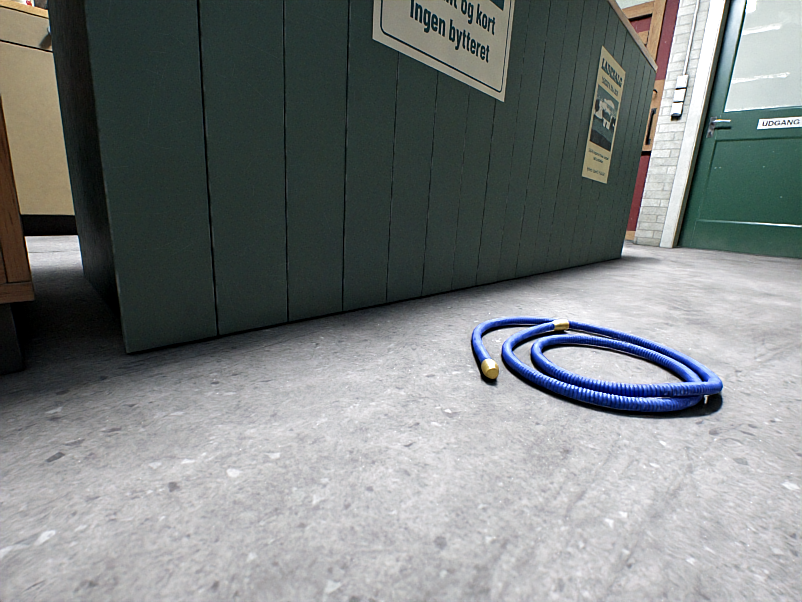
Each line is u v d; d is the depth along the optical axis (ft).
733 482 0.914
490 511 0.793
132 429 0.997
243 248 1.670
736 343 2.040
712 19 8.807
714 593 0.629
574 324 2.095
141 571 0.616
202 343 1.621
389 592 0.611
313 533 0.715
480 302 2.654
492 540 0.721
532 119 3.244
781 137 8.881
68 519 0.705
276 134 1.663
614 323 2.307
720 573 0.667
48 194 4.941
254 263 1.723
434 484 0.864
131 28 1.224
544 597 0.614
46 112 4.747
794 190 8.881
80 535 0.673
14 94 4.502
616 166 5.177
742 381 1.532
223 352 1.540
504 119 2.929
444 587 0.624
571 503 0.826
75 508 0.731
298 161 1.770
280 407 1.153
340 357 1.559
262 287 1.777
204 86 1.420
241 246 1.662
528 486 0.873
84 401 1.114
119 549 0.653
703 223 10.211
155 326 1.481
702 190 10.119
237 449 0.945
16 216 1.136
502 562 0.675
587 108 4.044
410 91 2.172
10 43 4.416
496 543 0.715
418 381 1.382
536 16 2.948
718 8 8.698
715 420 1.210
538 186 3.592
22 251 1.163
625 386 1.270
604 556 0.696
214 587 0.600
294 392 1.250
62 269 2.975
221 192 1.551
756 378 1.570
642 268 5.185
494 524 0.760
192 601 0.576
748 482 0.916
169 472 0.849
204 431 1.010
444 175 2.554
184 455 0.910
